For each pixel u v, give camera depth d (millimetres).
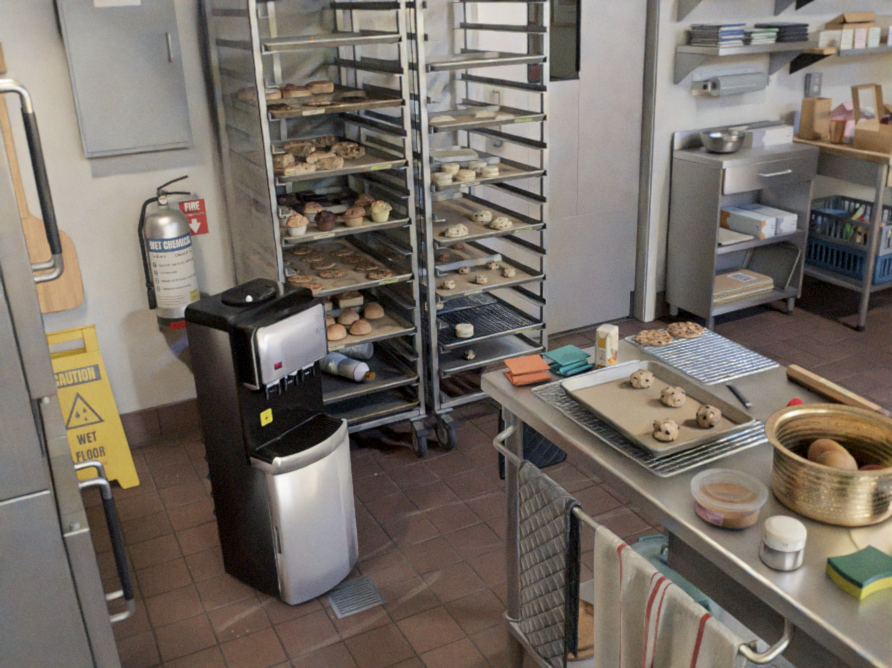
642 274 4616
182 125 3185
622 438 1679
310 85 3311
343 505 2670
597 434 1654
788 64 4594
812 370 4054
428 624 2543
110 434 3253
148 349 3518
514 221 3475
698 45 4128
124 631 2555
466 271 3518
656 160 4376
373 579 2747
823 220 4635
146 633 2544
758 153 4243
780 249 4687
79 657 1564
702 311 4439
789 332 4488
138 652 2471
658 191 4444
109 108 3054
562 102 4112
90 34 2953
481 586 2695
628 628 1521
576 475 3276
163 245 3230
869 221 4510
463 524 3007
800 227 4550
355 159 3152
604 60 4144
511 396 1869
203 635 2529
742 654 1274
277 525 2526
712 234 4263
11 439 1389
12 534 1438
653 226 4502
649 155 4374
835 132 4373
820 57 4417
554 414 1781
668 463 1587
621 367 1874
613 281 4598
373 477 3316
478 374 4149
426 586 2704
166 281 3282
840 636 1161
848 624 1177
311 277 3206
